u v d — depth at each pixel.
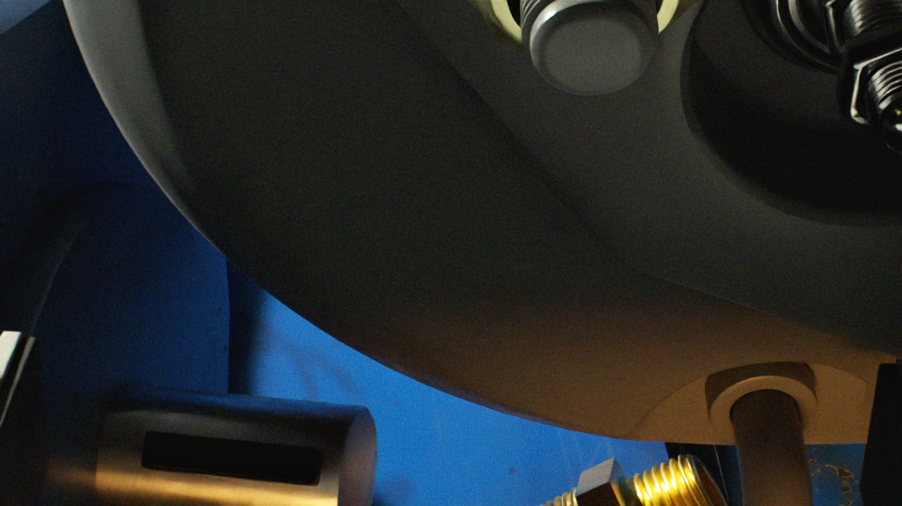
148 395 0.302
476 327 0.251
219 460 0.290
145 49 0.223
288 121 0.227
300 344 0.413
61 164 0.292
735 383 0.271
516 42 0.165
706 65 0.229
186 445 0.291
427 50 0.216
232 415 0.298
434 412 0.406
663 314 0.251
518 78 0.206
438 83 0.224
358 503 0.303
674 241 0.222
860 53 0.203
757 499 0.259
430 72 0.223
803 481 0.261
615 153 0.213
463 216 0.239
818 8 0.221
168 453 0.291
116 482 0.295
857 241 0.224
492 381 0.258
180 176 0.240
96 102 0.303
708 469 0.393
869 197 0.226
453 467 0.402
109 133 0.310
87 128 0.301
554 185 0.220
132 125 0.239
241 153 0.230
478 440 0.403
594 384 0.259
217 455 0.290
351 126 0.229
